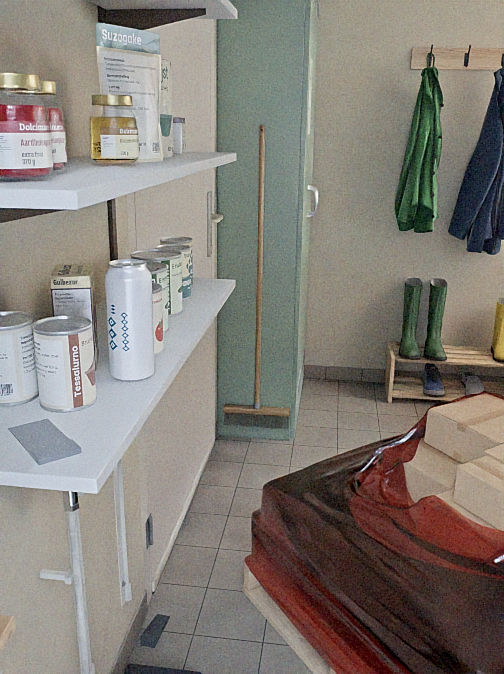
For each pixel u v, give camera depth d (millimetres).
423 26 3081
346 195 3372
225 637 1815
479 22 3044
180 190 2053
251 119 2554
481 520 1527
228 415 2925
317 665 1697
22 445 744
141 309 904
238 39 2470
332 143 3302
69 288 928
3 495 1014
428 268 3432
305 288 3276
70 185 630
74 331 809
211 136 2497
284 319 2790
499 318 3326
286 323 2794
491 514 1495
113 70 964
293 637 1791
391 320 3546
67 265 992
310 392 3512
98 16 1287
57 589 1245
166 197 1889
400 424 3147
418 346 3507
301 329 3075
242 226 2690
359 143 3285
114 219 1422
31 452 718
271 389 2899
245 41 2469
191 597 1969
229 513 2402
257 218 2672
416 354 3276
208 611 1912
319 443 2946
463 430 1753
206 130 2398
